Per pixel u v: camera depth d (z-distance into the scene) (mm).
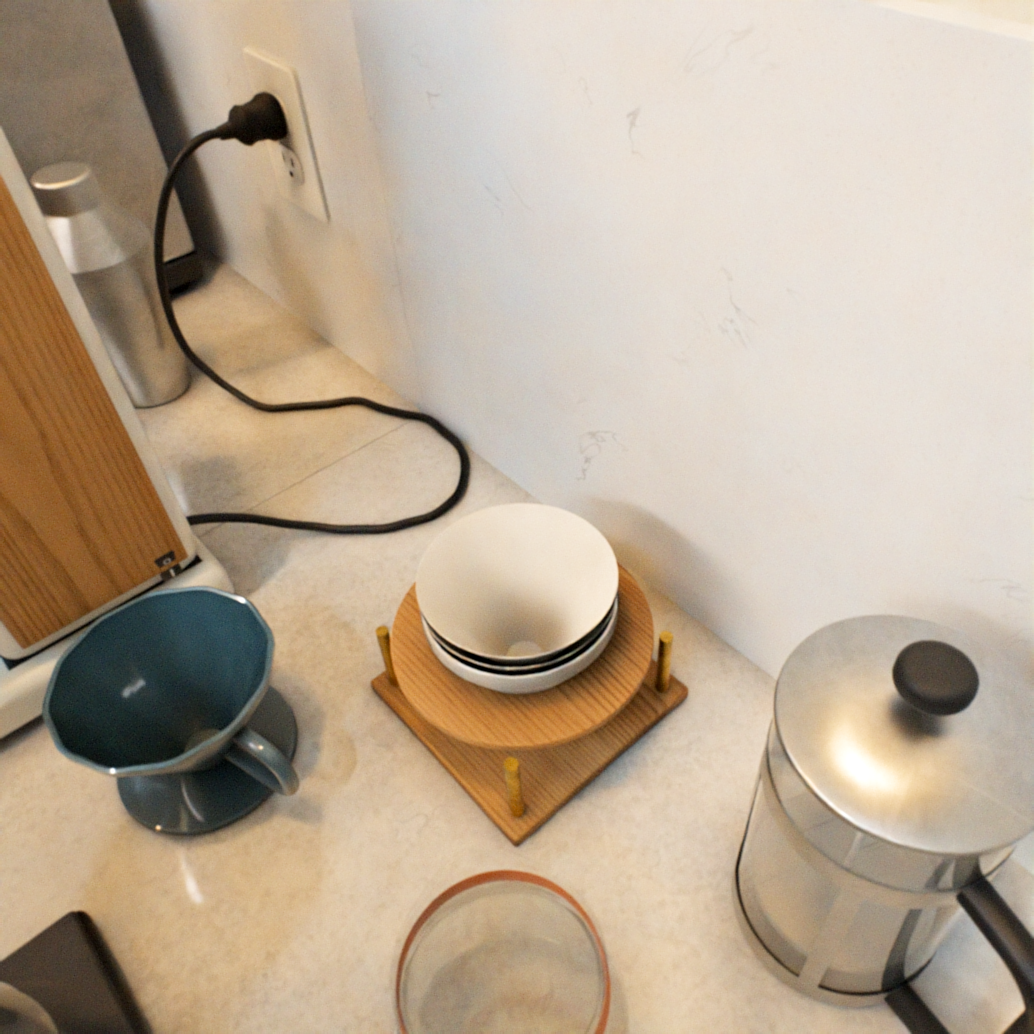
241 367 820
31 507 485
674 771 522
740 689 558
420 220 605
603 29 402
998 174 304
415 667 498
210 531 675
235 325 868
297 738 548
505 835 495
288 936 467
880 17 307
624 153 430
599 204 462
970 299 335
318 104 630
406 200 605
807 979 420
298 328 860
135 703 520
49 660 546
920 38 301
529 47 443
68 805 524
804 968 414
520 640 542
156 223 672
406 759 534
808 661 358
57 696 480
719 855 487
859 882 340
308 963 457
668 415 507
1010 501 366
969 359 348
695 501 529
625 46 397
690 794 511
